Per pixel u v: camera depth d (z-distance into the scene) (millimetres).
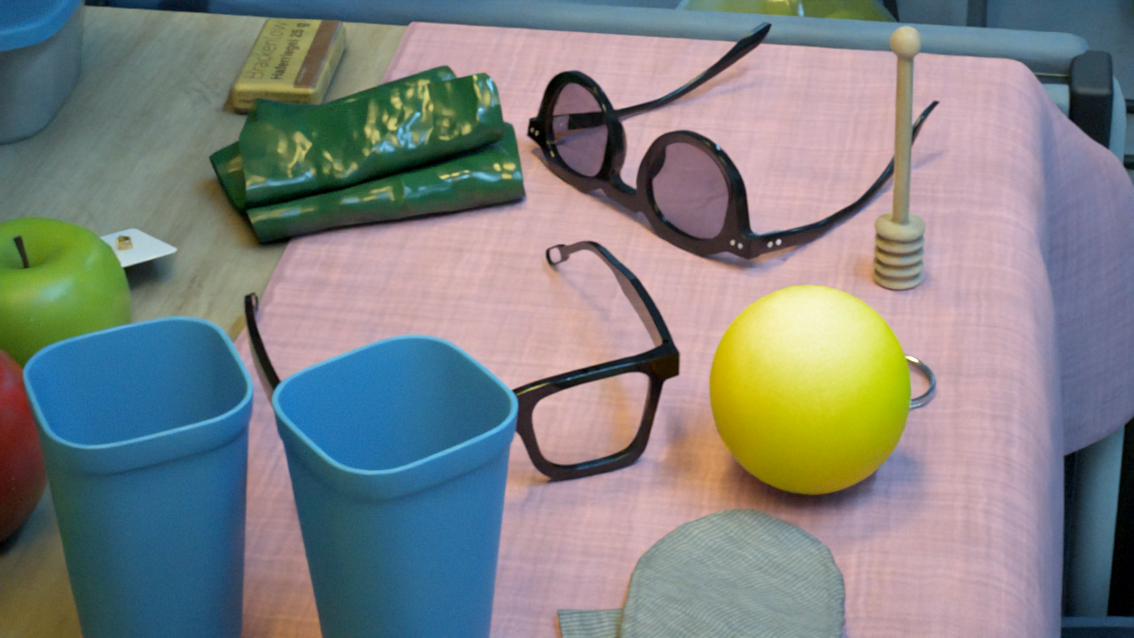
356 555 735
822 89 1155
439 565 743
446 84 1065
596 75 1169
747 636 780
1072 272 1211
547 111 1084
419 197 1038
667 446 899
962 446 895
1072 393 1237
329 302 990
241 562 780
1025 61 1441
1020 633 809
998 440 900
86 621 774
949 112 1125
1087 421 1254
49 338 883
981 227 1036
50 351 776
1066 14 3125
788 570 828
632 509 866
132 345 789
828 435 835
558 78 1074
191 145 1114
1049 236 1188
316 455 725
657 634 788
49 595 827
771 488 876
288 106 1097
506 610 816
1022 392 933
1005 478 879
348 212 1031
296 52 1162
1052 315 1017
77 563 759
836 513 861
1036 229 1054
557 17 1480
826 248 1026
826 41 1457
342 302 990
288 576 834
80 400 787
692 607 797
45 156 1105
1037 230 1055
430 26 1217
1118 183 1267
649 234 1037
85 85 1168
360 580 740
